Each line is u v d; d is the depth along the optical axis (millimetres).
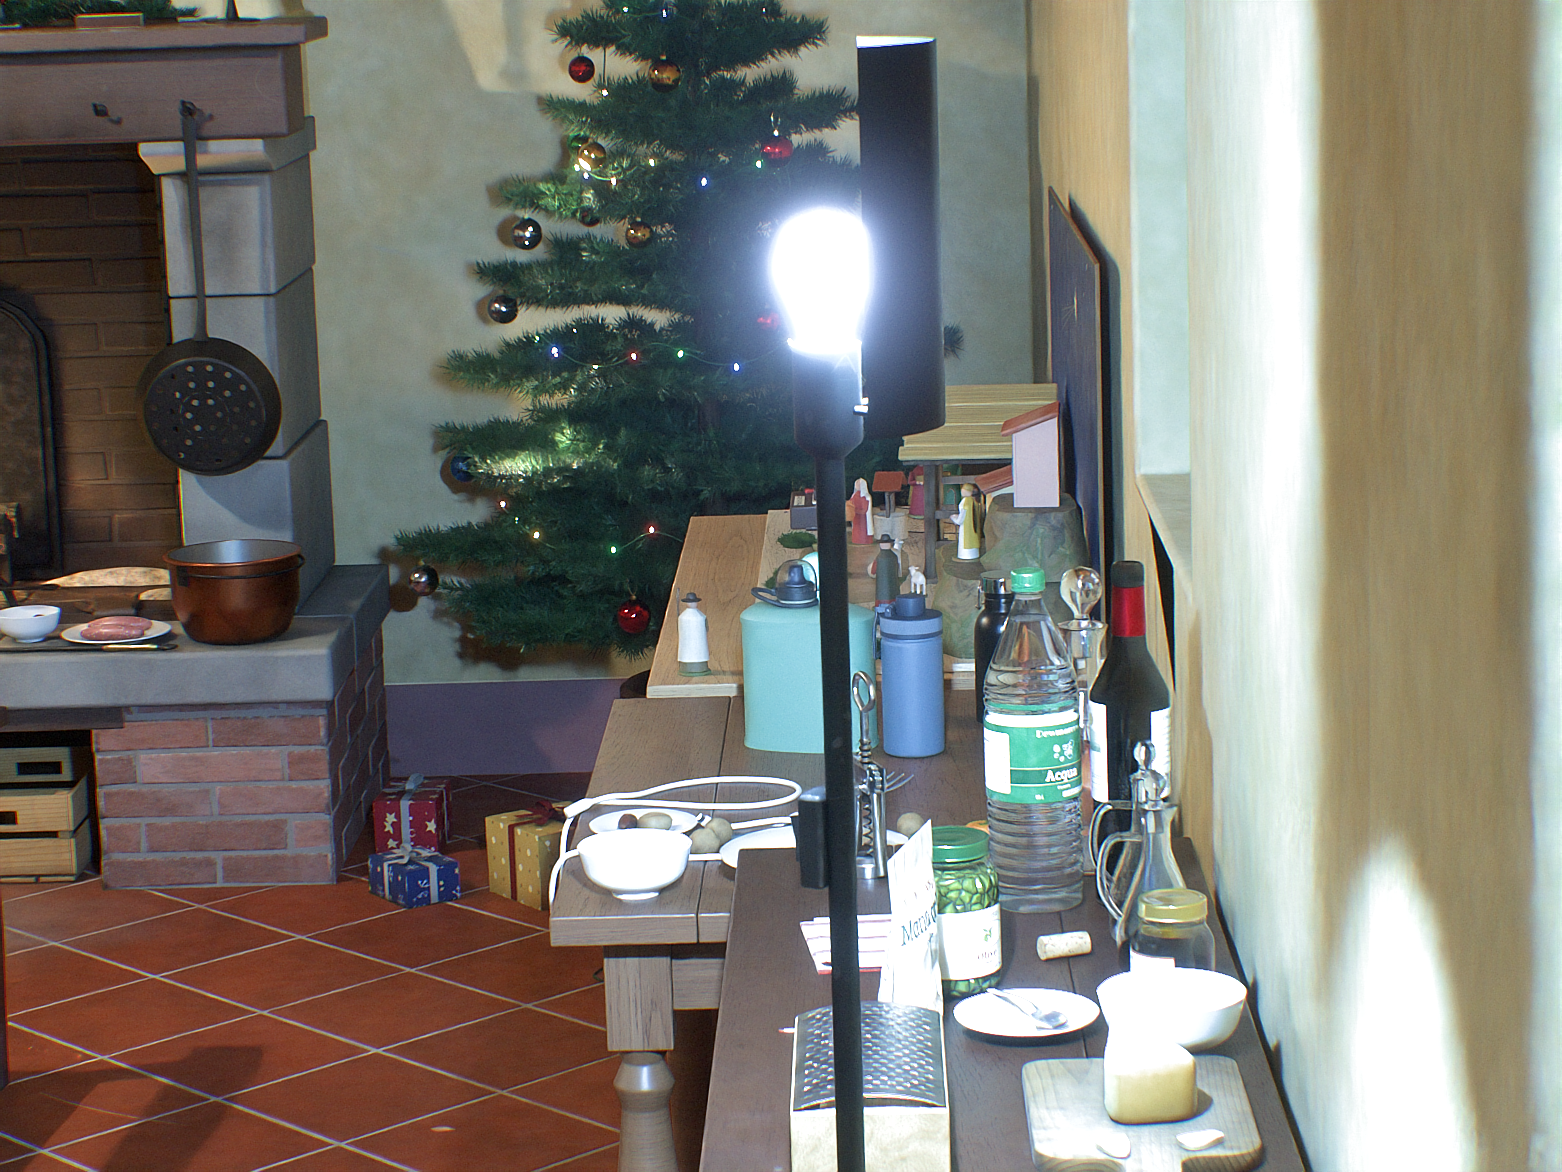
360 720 7195
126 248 7343
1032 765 3370
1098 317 4787
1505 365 1878
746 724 4483
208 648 6724
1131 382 4611
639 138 6638
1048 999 3102
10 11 6796
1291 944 2957
